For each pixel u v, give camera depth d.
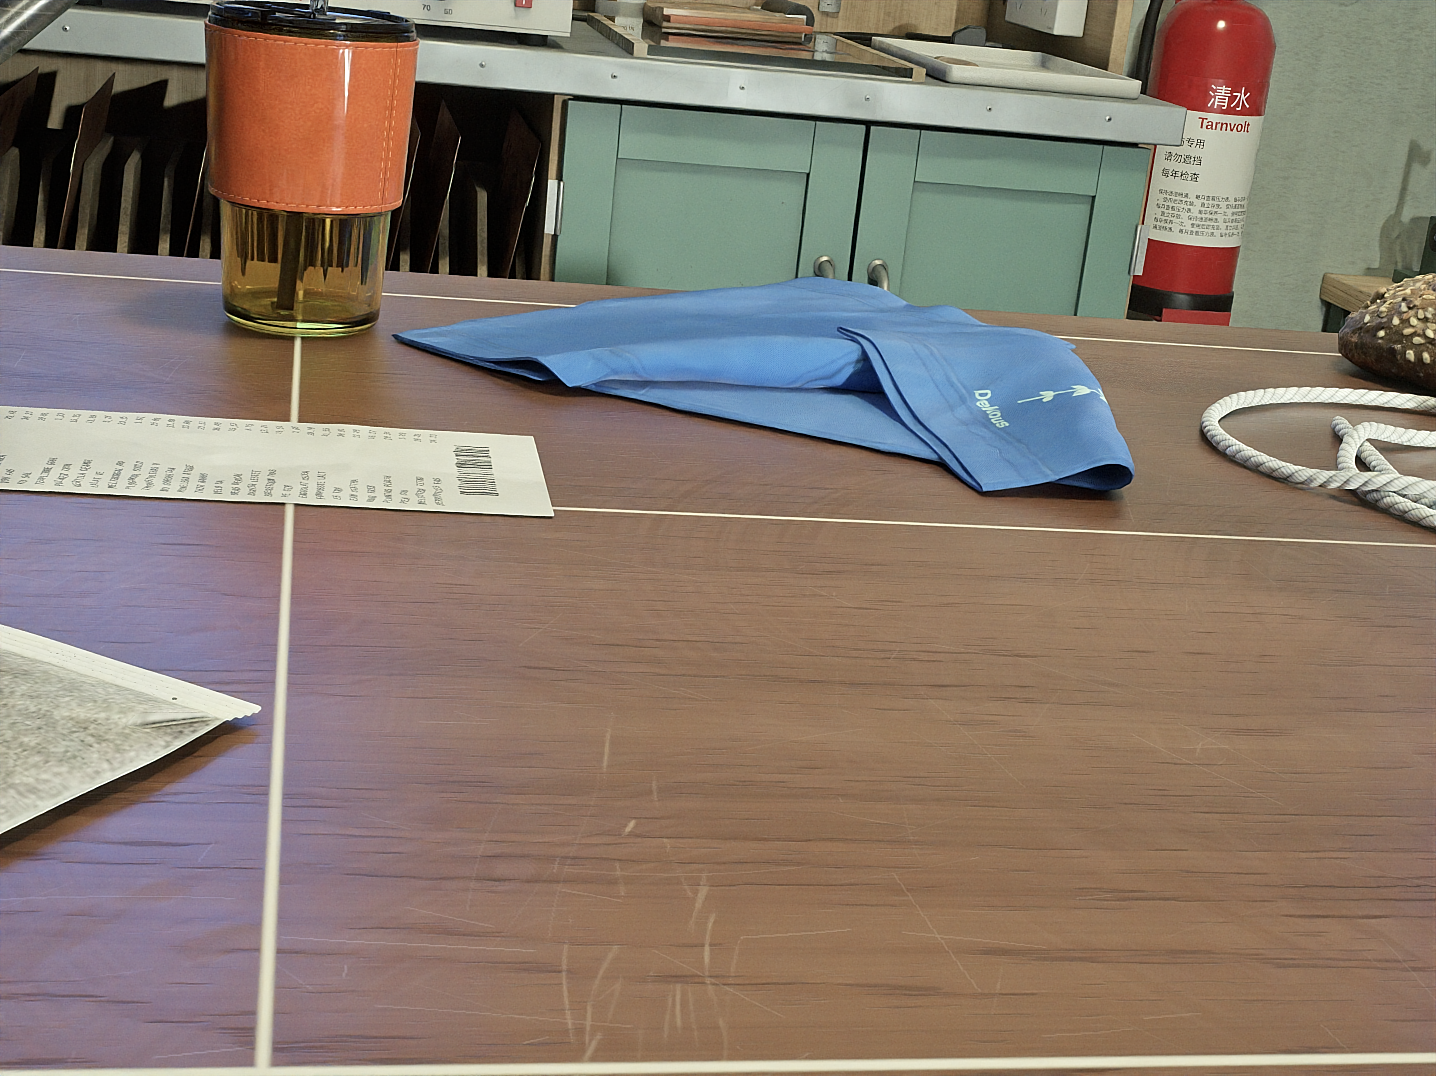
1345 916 0.333
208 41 0.623
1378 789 0.385
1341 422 0.659
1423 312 0.741
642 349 0.616
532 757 0.360
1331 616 0.483
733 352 0.623
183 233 2.180
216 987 0.278
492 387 0.610
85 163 1.984
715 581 0.461
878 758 0.375
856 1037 0.283
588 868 0.322
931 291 2.024
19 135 2.083
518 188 2.039
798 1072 0.273
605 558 0.469
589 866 0.323
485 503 0.497
